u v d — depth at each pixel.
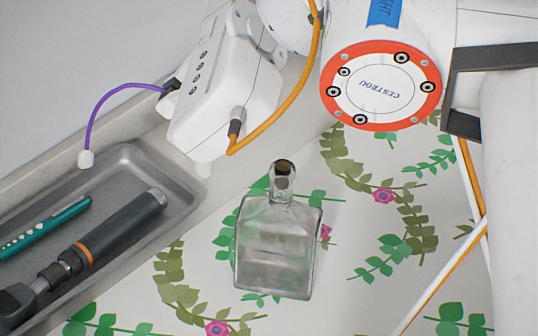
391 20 0.781
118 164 1.314
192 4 1.327
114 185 1.296
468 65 0.769
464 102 0.809
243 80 0.904
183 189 1.271
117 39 1.261
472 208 0.845
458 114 0.823
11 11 1.124
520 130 0.727
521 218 0.682
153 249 1.240
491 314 1.194
